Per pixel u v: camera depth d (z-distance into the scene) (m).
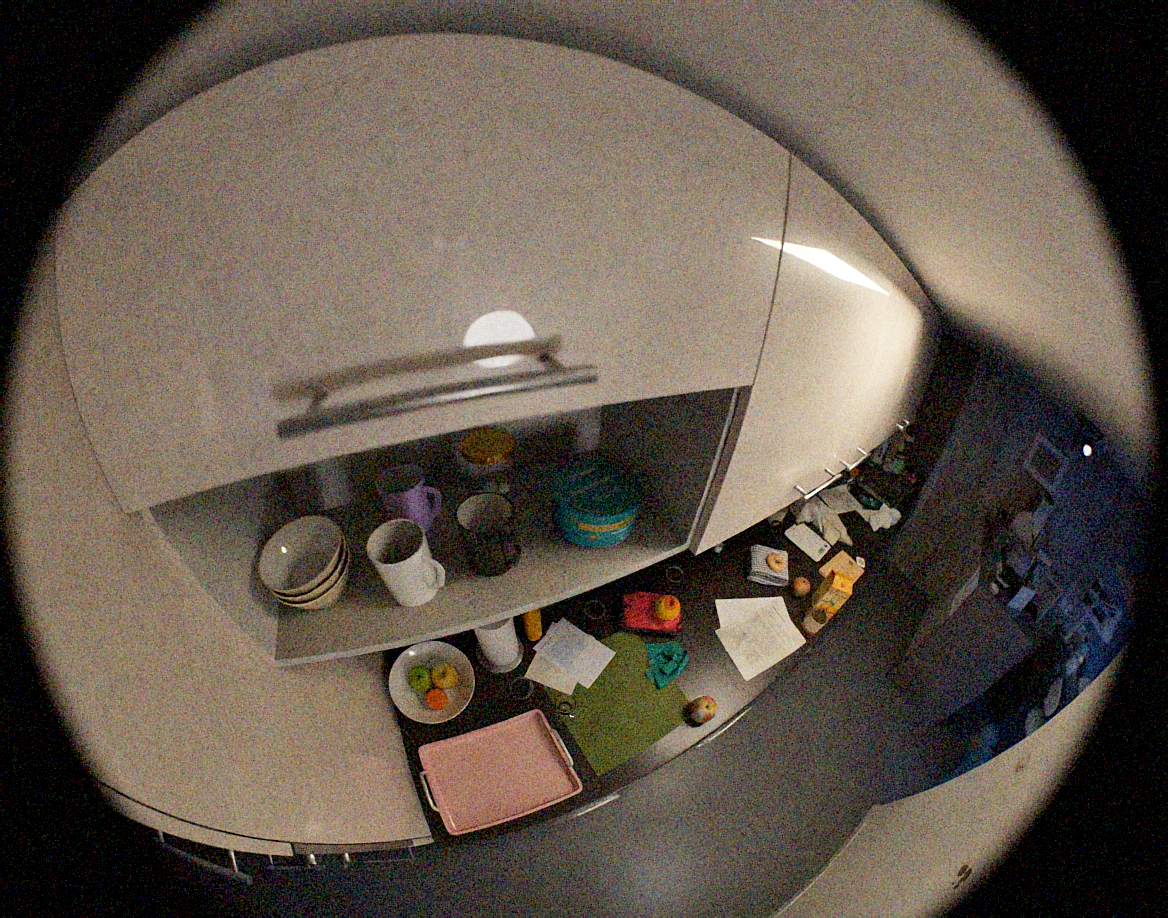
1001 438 1.114
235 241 0.097
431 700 0.695
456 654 0.817
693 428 0.470
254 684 0.223
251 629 0.253
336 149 0.102
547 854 0.778
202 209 0.071
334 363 0.171
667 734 0.705
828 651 1.604
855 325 0.430
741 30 0.074
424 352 0.197
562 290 0.216
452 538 0.514
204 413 0.131
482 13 0.077
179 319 0.094
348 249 0.141
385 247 0.151
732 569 1.210
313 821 0.159
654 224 0.214
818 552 1.245
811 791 0.881
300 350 0.155
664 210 0.211
